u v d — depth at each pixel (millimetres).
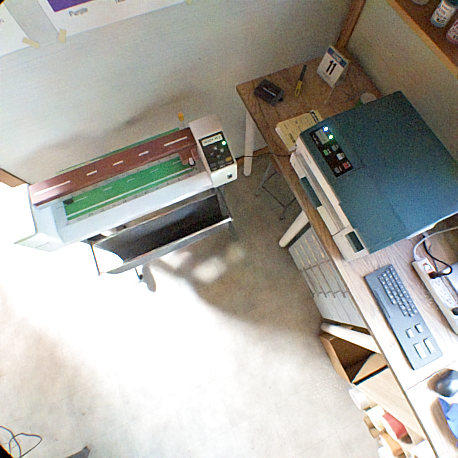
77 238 1044
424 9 743
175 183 1088
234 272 1848
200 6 904
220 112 1459
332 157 860
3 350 1685
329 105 1196
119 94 1084
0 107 924
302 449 1530
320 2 1087
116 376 1644
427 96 1021
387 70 1142
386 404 1190
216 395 1614
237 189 2044
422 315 917
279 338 1717
